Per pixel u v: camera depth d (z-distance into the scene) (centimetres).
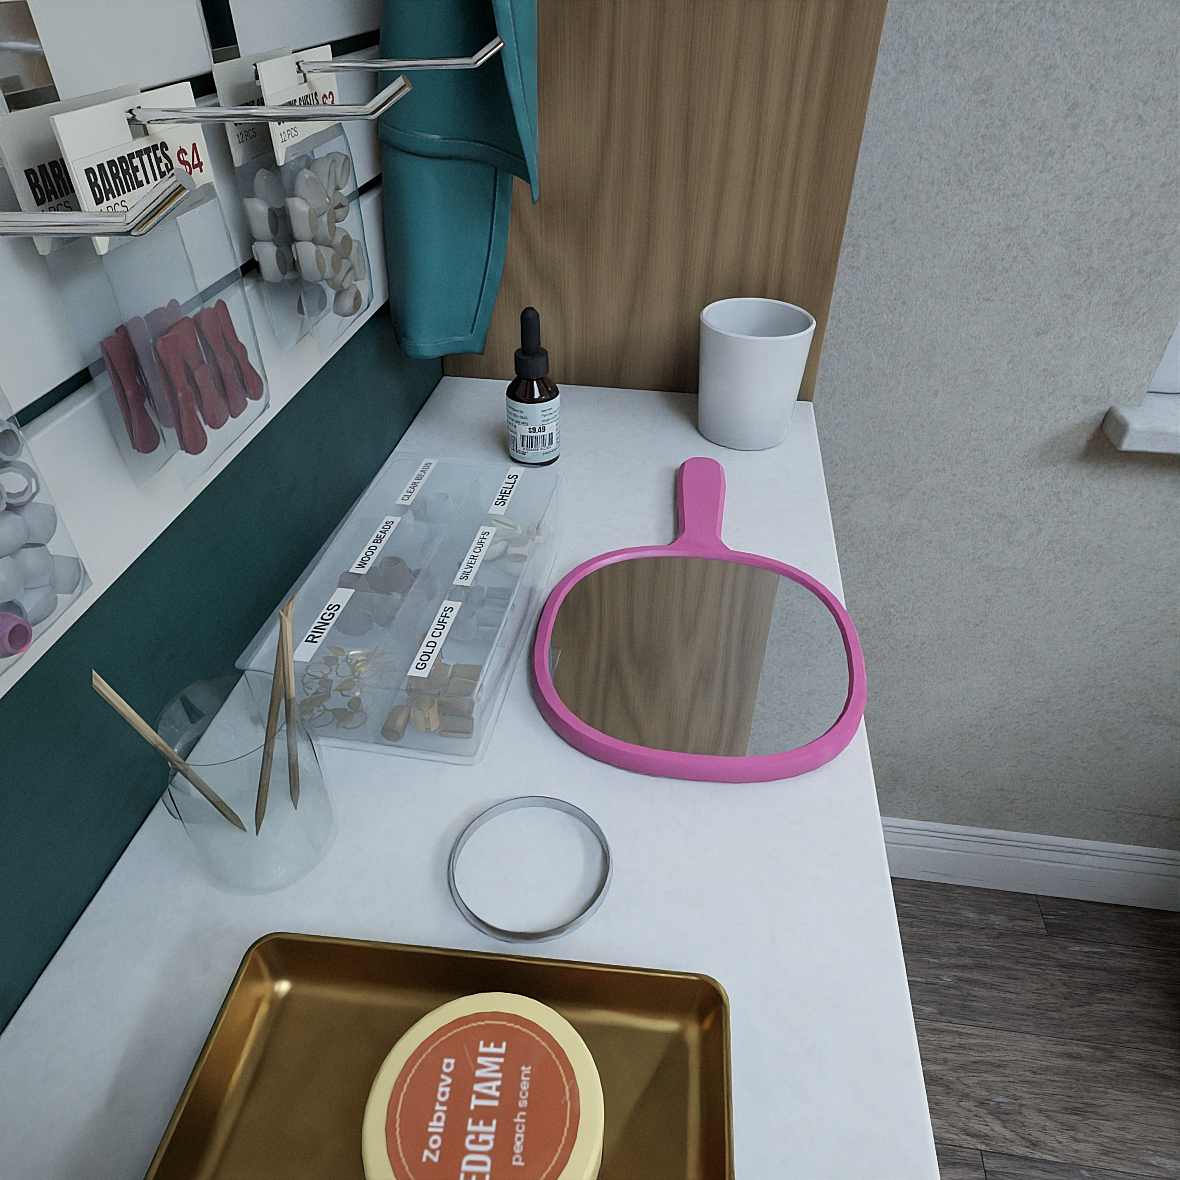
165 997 30.5
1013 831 126.8
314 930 32.7
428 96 47.7
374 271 54.1
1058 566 97.5
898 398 87.6
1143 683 106.4
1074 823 124.0
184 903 33.5
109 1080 28.3
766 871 35.0
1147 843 124.6
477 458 62.2
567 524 55.4
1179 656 103.1
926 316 82.1
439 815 37.0
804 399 70.9
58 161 25.4
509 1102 23.0
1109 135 71.1
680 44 56.6
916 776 122.2
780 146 59.6
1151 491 90.3
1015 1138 106.3
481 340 58.6
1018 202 75.0
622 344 70.0
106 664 33.3
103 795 33.9
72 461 29.1
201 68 34.3
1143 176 72.6
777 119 58.6
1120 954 125.9
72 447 29.1
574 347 70.7
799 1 54.4
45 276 27.2
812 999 30.8
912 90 70.9
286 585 48.1
